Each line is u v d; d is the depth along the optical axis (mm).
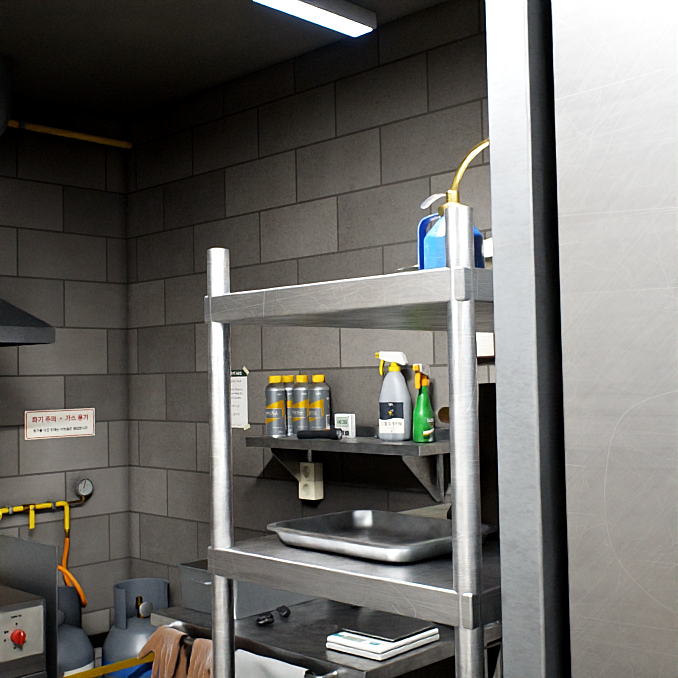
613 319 704
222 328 1195
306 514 3159
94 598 3769
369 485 2961
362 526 1297
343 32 3015
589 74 721
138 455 3860
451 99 2757
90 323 3809
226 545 1184
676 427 669
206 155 3572
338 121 3081
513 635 752
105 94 3618
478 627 913
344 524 1286
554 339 763
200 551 3560
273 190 3301
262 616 2616
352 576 1017
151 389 3802
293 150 3232
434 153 2798
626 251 698
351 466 3016
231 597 1186
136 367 3880
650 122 686
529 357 746
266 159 3329
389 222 2919
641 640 685
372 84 2978
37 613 2990
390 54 2927
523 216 752
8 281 3564
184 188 3667
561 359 770
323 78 3134
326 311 1052
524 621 745
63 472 3695
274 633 2541
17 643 2915
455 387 923
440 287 939
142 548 3829
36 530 3603
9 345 3248
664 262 677
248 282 3388
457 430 921
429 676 2781
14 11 2792
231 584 1187
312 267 3157
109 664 3238
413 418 2671
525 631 744
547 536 743
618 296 702
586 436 718
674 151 673
